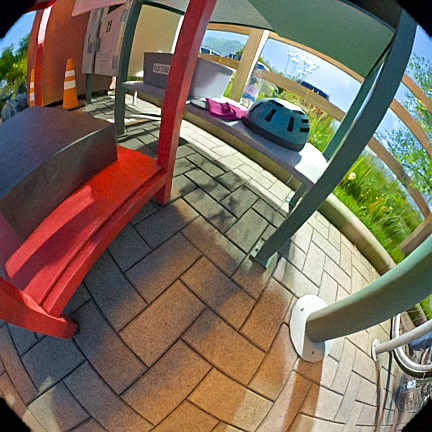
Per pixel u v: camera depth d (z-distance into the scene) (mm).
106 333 241
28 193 146
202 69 424
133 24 317
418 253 135
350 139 209
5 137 146
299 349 321
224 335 319
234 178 745
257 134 385
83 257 207
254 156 939
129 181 329
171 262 400
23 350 98
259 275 454
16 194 120
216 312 354
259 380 259
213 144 930
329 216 804
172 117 301
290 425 169
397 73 78
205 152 829
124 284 324
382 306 180
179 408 184
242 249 498
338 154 236
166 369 237
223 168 774
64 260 179
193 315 333
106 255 349
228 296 387
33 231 174
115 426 104
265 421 181
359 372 269
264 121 353
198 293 370
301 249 584
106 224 260
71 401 96
